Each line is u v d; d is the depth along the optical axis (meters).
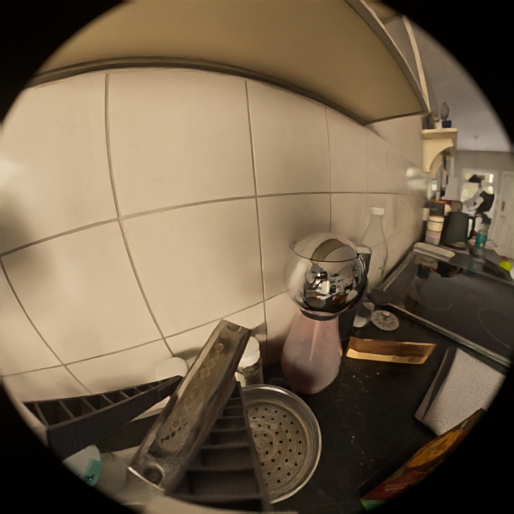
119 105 0.100
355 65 0.115
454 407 0.105
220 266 0.201
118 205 0.130
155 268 0.163
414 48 0.112
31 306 0.095
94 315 0.137
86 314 0.132
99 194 0.117
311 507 0.073
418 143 0.568
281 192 0.216
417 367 0.212
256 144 0.180
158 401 0.067
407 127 0.447
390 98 0.163
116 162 0.118
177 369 0.172
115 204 0.128
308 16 0.063
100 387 0.151
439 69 0.558
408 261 0.593
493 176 1.616
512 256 1.488
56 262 0.107
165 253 0.165
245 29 0.080
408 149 0.479
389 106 0.187
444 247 0.711
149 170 0.135
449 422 0.092
